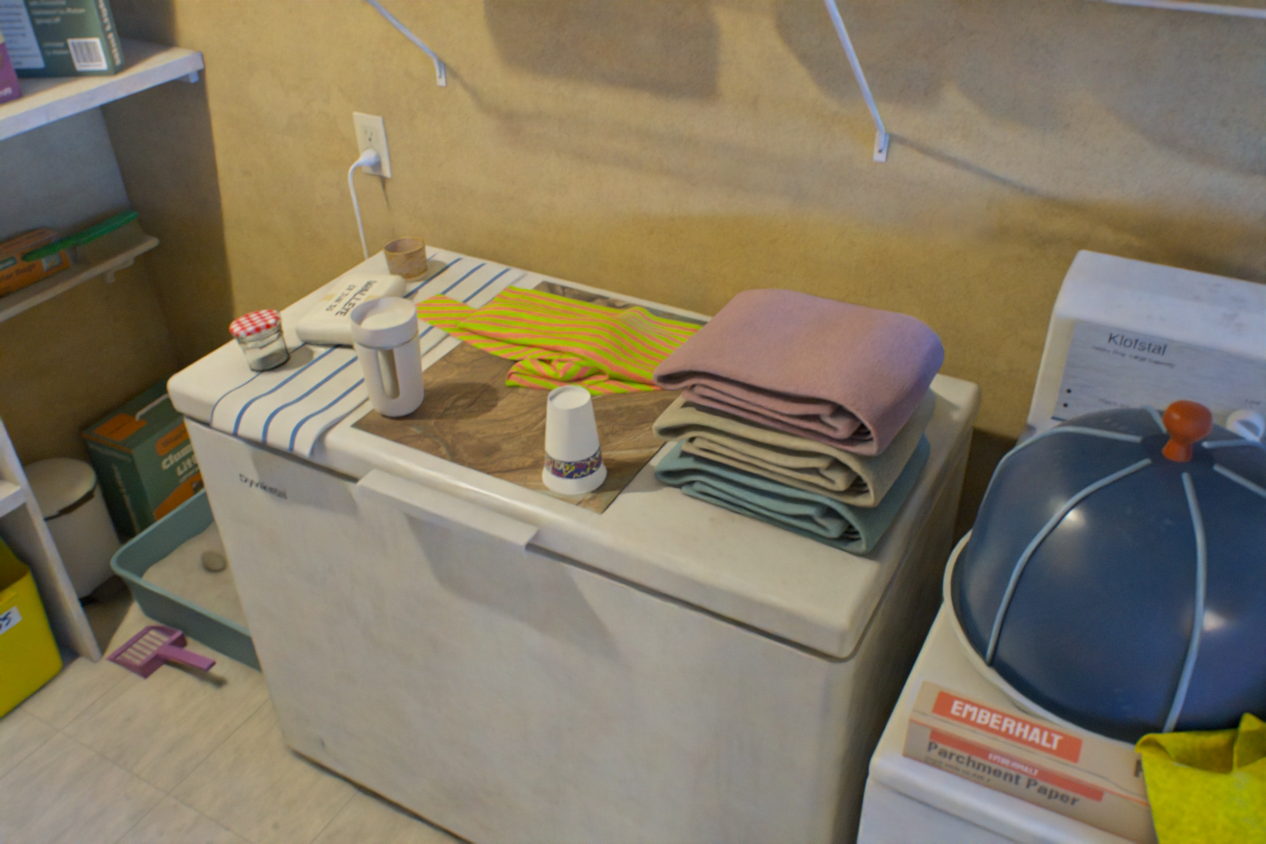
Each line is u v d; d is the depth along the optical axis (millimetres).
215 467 1648
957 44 1401
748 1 1509
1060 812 886
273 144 2131
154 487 2468
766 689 1279
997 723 904
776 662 1246
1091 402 1275
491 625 1496
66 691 2210
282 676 1899
